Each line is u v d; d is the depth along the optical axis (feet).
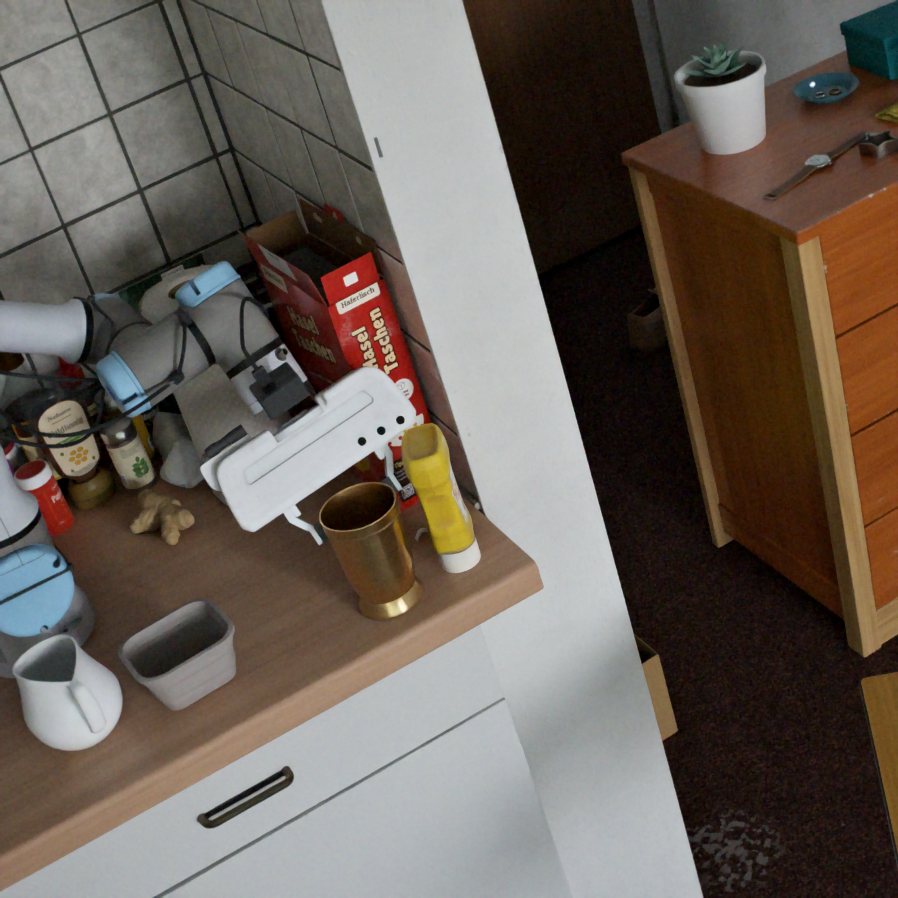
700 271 8.440
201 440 5.751
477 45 11.945
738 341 8.446
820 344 7.619
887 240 7.560
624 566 9.927
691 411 9.265
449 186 4.953
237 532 5.794
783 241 7.391
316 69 4.854
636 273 12.886
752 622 9.226
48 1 5.665
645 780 6.530
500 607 5.225
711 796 8.240
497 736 5.534
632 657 6.196
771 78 13.416
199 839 5.105
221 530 5.831
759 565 9.615
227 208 6.361
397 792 5.423
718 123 7.923
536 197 12.767
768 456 8.791
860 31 8.335
